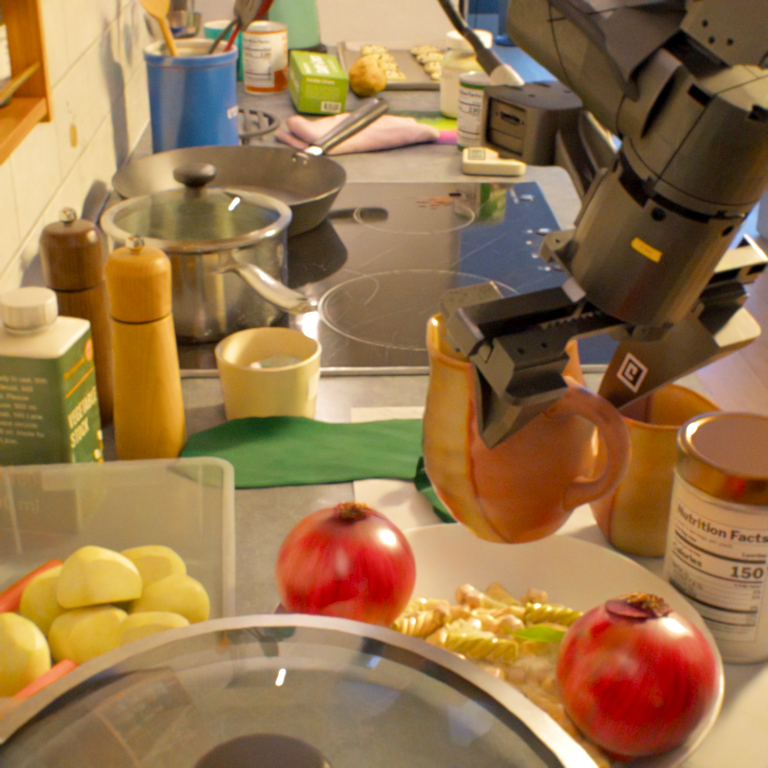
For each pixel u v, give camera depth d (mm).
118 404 934
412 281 1303
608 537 847
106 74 1594
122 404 931
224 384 998
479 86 1718
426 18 2529
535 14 465
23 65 925
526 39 477
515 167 1674
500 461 577
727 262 550
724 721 696
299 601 668
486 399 551
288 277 1310
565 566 770
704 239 467
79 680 435
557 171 1709
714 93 425
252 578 820
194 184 1153
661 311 495
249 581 817
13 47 919
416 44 2494
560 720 642
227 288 1135
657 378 573
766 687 723
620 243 479
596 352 1142
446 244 1411
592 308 518
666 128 445
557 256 511
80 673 440
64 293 957
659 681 583
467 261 1360
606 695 587
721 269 545
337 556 662
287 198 1547
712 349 546
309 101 1961
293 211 1385
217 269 1124
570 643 611
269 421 992
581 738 636
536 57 481
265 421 991
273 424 993
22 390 815
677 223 462
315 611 665
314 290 1277
